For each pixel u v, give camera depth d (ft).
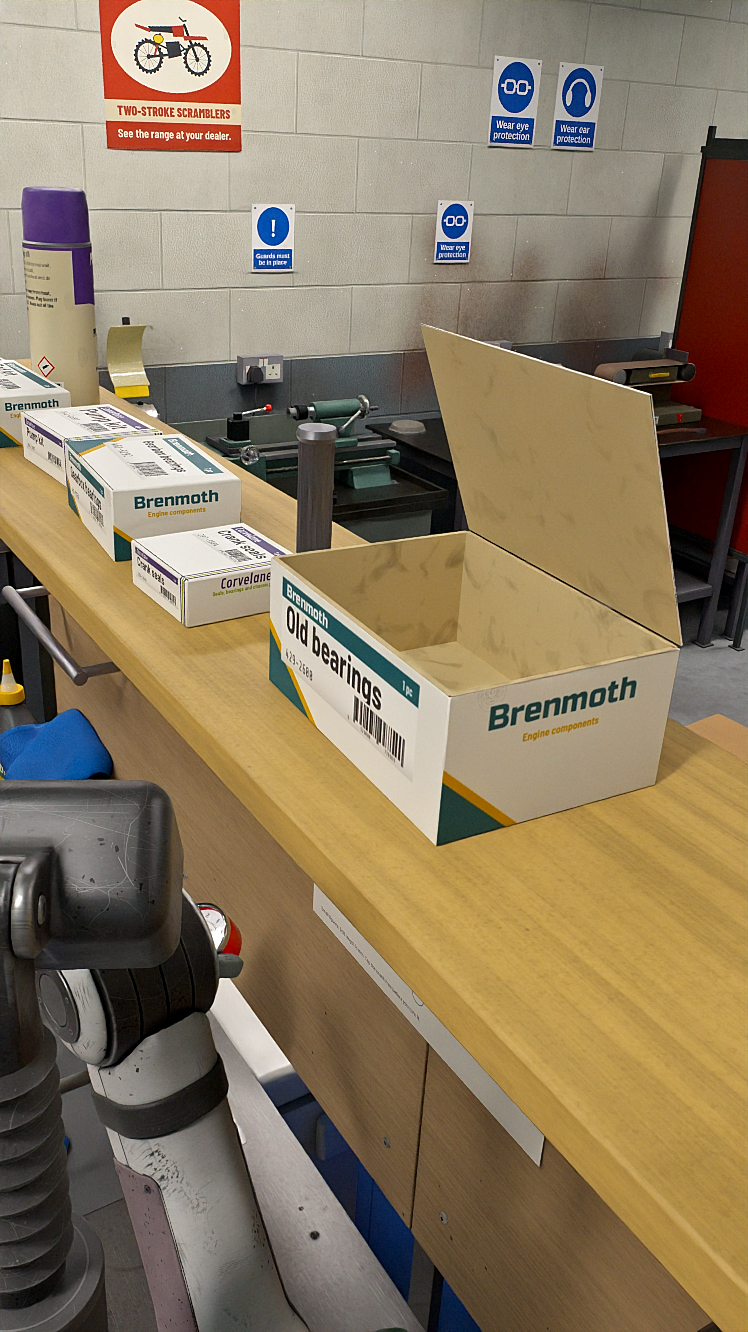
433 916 1.398
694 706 13.323
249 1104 3.827
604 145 13.365
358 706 1.673
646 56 13.188
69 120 10.198
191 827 3.852
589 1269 2.280
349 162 11.765
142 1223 1.673
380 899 1.424
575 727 1.573
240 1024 4.619
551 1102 1.159
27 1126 1.075
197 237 11.230
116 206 10.705
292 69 11.076
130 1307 3.153
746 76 14.083
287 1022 3.432
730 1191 1.050
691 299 14.411
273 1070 4.405
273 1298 1.690
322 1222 3.428
